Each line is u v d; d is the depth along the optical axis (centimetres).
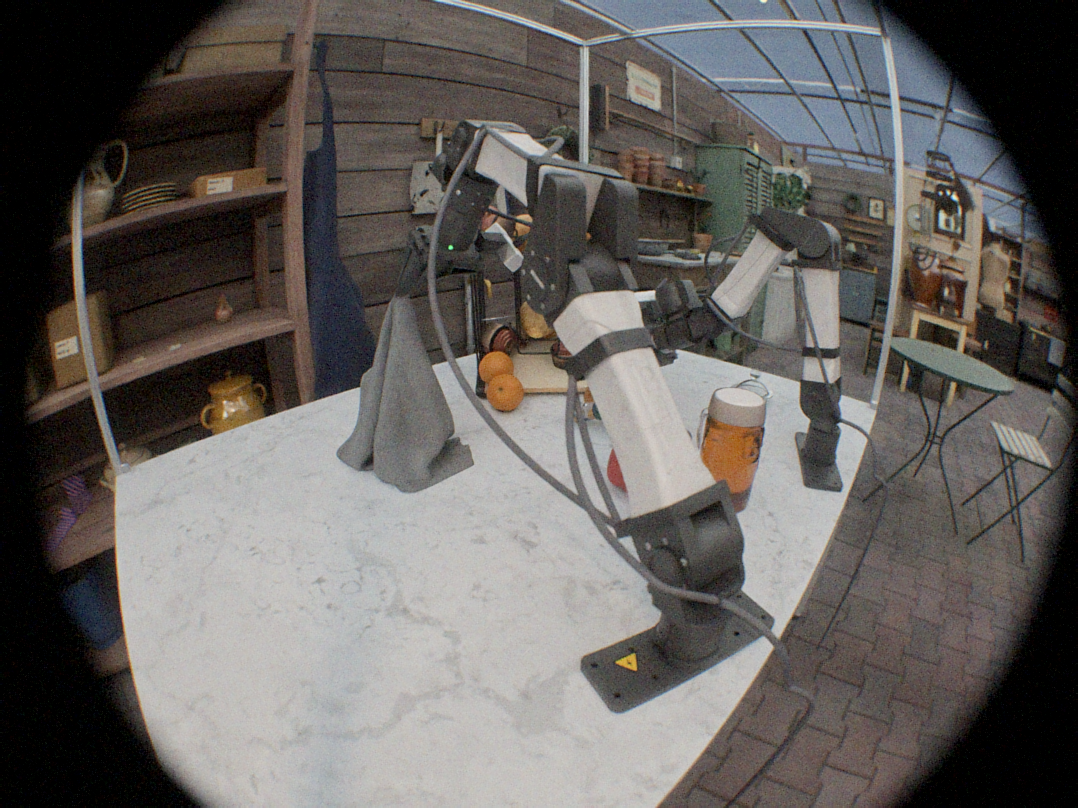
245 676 33.7
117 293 91.1
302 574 49.1
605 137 237.8
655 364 40.4
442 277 65.5
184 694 28.9
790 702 98.0
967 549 140.4
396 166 155.6
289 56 105.3
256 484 66.1
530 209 41.5
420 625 44.1
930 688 86.7
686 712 34.4
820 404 69.0
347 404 96.9
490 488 68.8
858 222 550.9
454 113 165.1
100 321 71.3
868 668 102.0
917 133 381.6
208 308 119.1
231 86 77.4
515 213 198.5
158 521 53.2
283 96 90.9
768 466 74.5
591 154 218.0
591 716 34.7
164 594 40.5
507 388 90.6
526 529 60.1
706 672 38.5
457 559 54.2
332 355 116.1
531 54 180.6
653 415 38.1
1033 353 363.6
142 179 85.2
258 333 101.6
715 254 306.4
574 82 207.0
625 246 41.8
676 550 35.4
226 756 24.5
